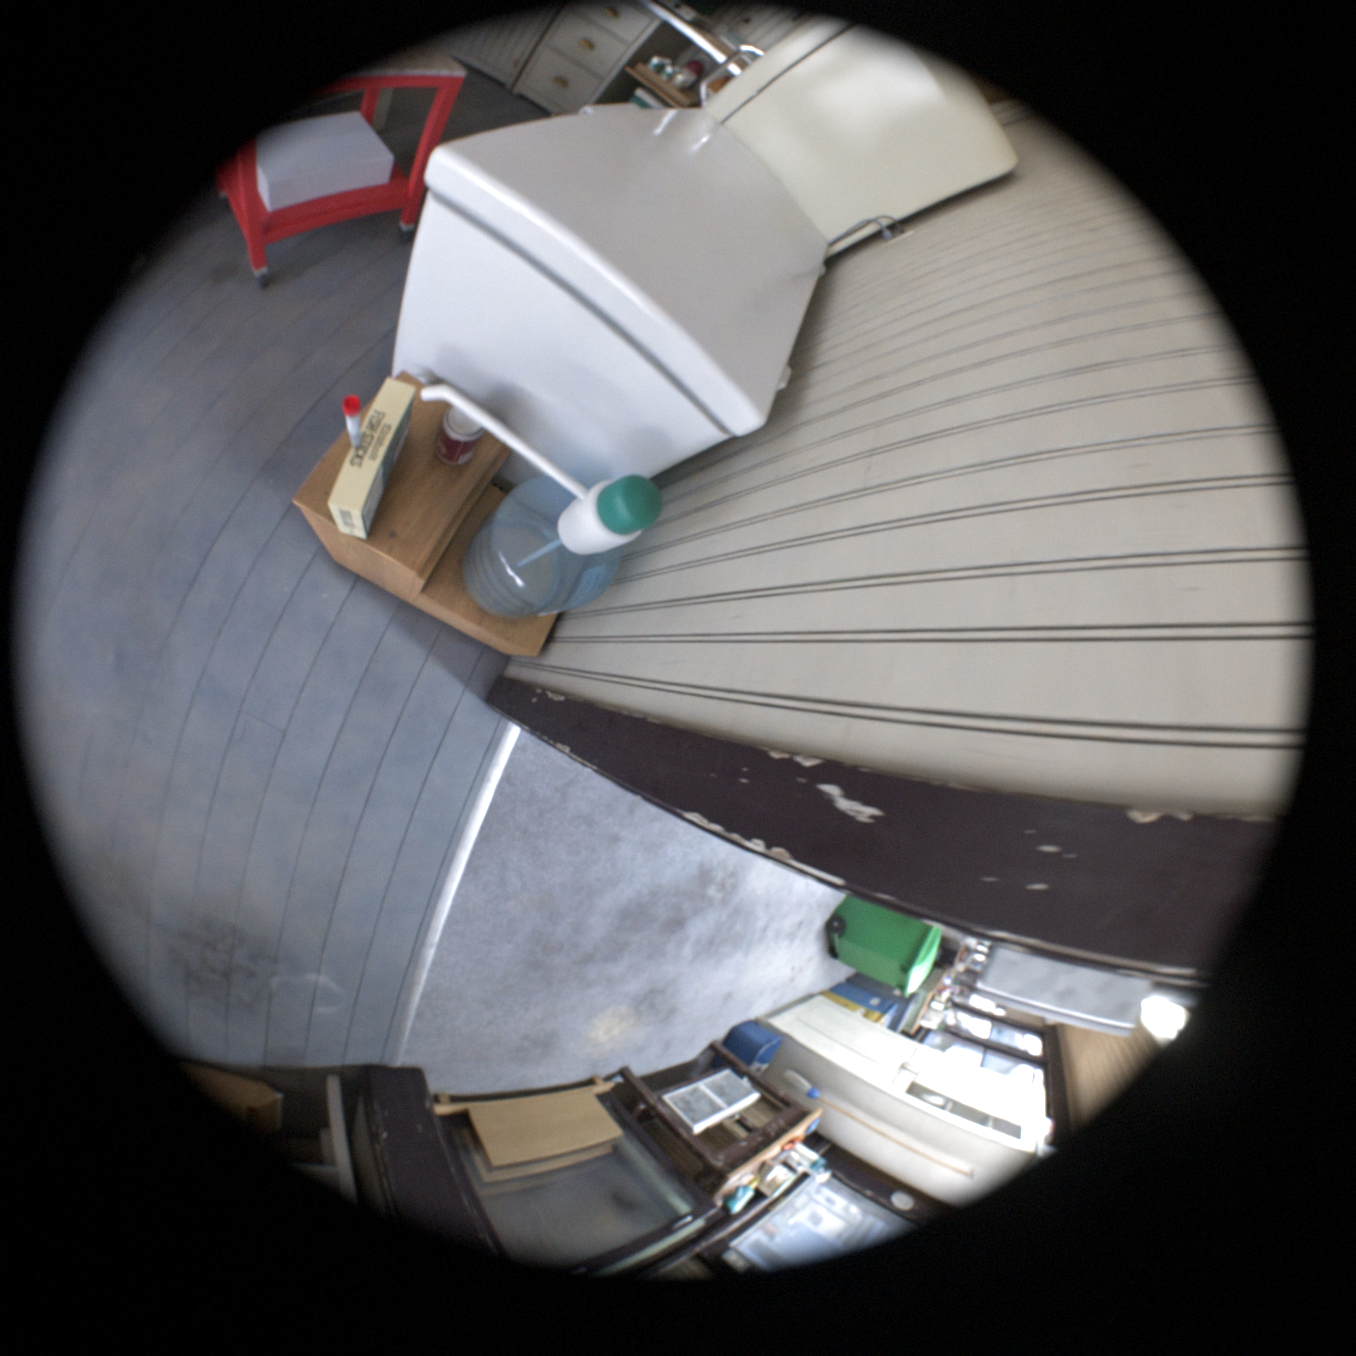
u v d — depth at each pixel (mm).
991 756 212
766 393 494
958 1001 3063
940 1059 1374
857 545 392
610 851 1307
